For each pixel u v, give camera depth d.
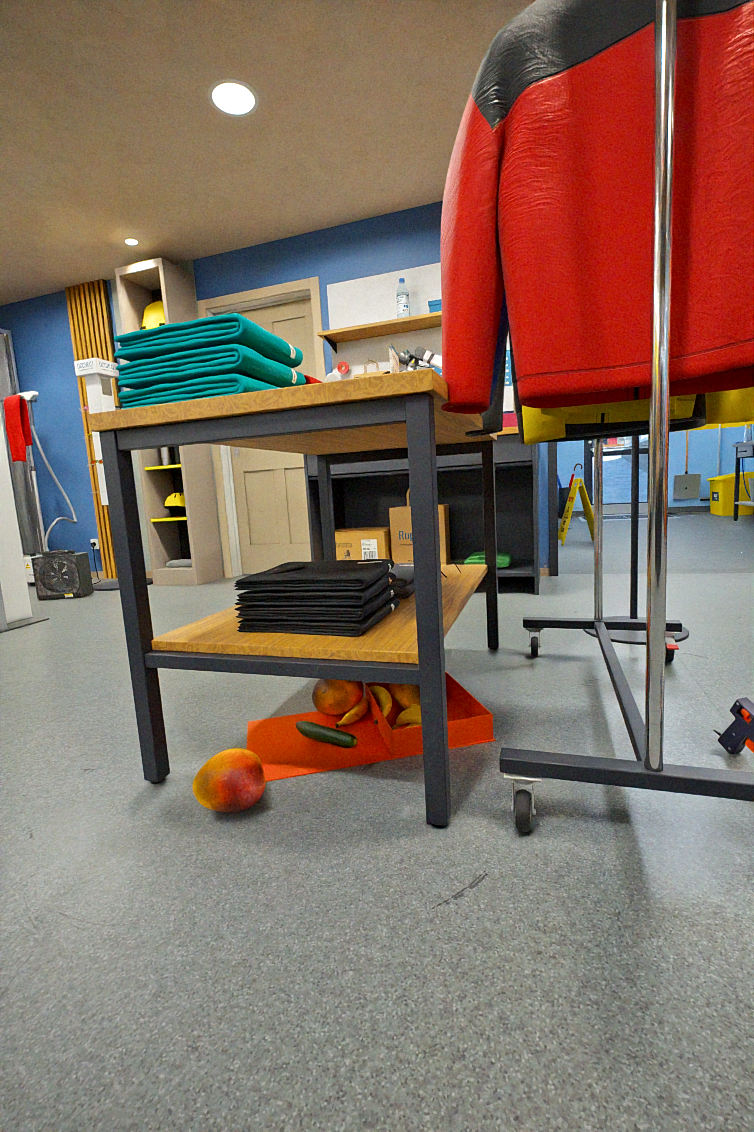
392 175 2.874
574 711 1.363
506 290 0.887
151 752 1.114
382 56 2.080
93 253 3.556
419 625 0.879
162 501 3.933
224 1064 0.562
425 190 3.038
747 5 0.722
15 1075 0.564
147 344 1.000
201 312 3.766
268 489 3.964
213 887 0.820
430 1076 0.539
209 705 1.547
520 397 0.892
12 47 1.941
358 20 1.915
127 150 2.543
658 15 0.696
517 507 3.273
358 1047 0.572
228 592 3.395
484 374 0.907
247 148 2.581
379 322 3.151
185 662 1.055
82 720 1.493
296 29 1.937
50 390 4.327
